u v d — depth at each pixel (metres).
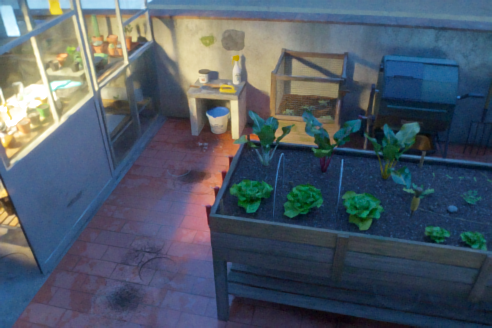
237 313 2.587
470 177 2.284
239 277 2.562
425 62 3.266
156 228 3.225
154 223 3.272
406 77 3.241
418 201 1.972
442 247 1.834
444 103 3.201
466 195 2.120
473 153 3.877
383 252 1.930
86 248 3.082
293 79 3.402
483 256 1.806
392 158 2.214
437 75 3.220
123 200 3.513
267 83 4.164
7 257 3.036
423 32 3.537
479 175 2.297
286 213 2.065
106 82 3.436
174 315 2.593
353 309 2.346
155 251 3.033
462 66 3.615
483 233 1.943
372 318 2.306
